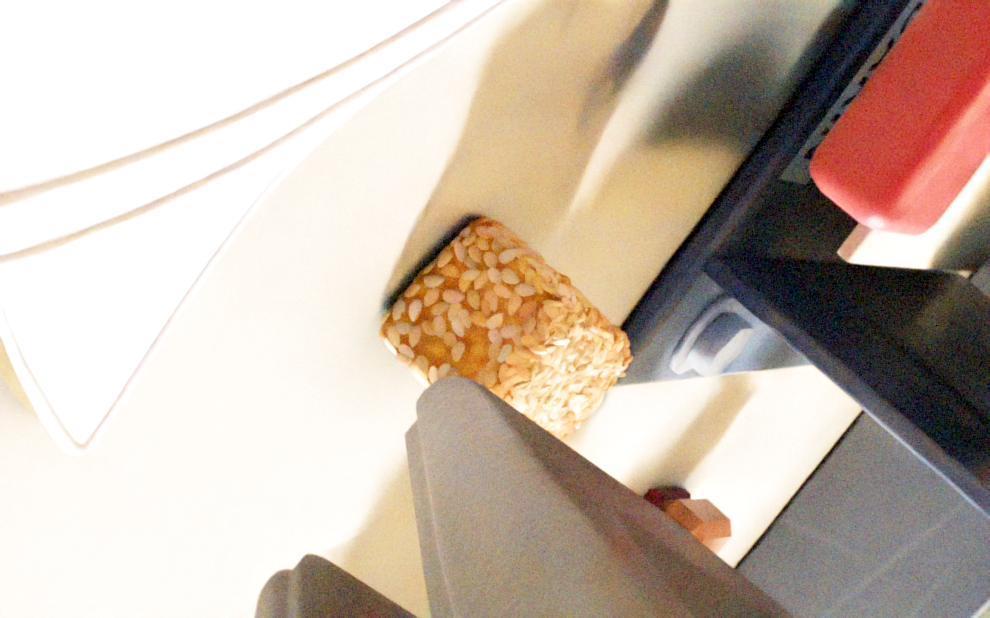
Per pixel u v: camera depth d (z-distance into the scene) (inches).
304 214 7.92
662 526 2.46
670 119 10.39
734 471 18.23
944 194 8.92
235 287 7.90
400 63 6.94
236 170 6.54
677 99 10.26
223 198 6.63
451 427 2.35
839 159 8.60
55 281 6.16
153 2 5.52
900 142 8.46
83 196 5.95
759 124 11.60
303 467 9.84
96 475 8.11
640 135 10.21
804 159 12.00
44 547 8.20
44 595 8.53
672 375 13.19
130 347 6.85
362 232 8.46
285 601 2.56
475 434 2.27
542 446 2.34
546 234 10.17
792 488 21.36
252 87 6.27
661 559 2.18
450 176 8.75
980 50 8.27
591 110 9.47
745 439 17.60
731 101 10.93
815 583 21.52
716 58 10.28
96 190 5.98
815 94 11.58
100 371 6.81
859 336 12.58
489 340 8.96
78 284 6.28
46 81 5.39
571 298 8.99
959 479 11.13
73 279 6.24
